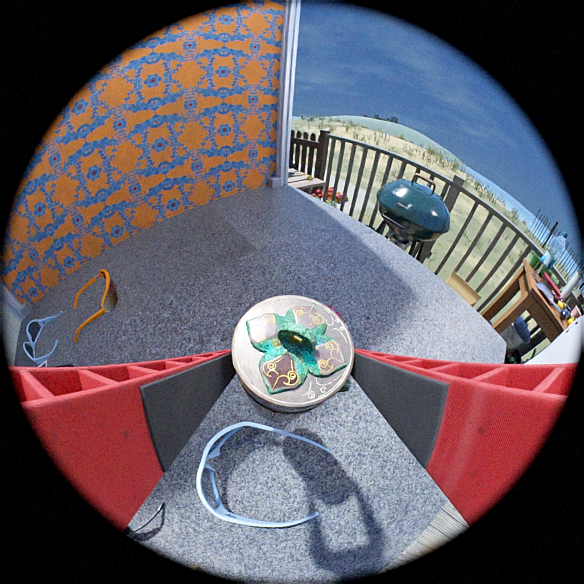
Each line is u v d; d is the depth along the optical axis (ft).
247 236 1.673
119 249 1.531
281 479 0.610
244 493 0.547
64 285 1.165
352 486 0.582
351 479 0.607
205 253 1.506
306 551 0.338
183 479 0.539
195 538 0.322
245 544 0.350
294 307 0.311
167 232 1.705
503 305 3.034
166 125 1.194
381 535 0.365
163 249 1.529
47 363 0.657
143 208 1.613
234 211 1.972
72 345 0.828
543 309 1.425
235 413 0.800
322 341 0.277
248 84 1.320
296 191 2.404
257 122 1.757
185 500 0.465
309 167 6.471
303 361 0.256
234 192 2.275
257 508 0.501
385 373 0.186
